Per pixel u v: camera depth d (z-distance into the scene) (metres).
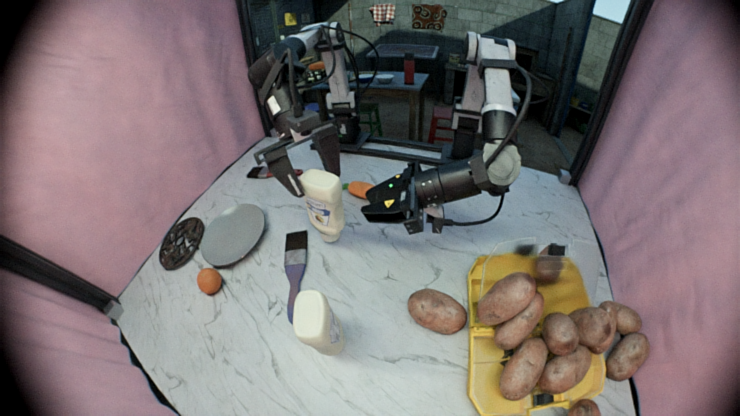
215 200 0.626
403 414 0.253
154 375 0.231
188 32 0.387
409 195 0.332
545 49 2.436
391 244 0.495
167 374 0.241
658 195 0.248
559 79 2.151
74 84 0.183
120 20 0.213
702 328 0.121
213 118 0.631
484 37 0.303
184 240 0.484
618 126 0.377
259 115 0.857
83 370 0.126
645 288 0.243
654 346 0.183
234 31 0.543
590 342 0.209
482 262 0.438
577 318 0.253
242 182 0.686
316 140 0.349
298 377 0.294
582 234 0.478
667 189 0.225
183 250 0.455
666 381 0.144
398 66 3.581
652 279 0.230
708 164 0.145
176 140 0.496
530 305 0.268
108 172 0.298
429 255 0.471
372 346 0.342
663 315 0.189
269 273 0.443
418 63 3.442
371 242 0.500
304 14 2.730
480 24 2.582
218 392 0.245
